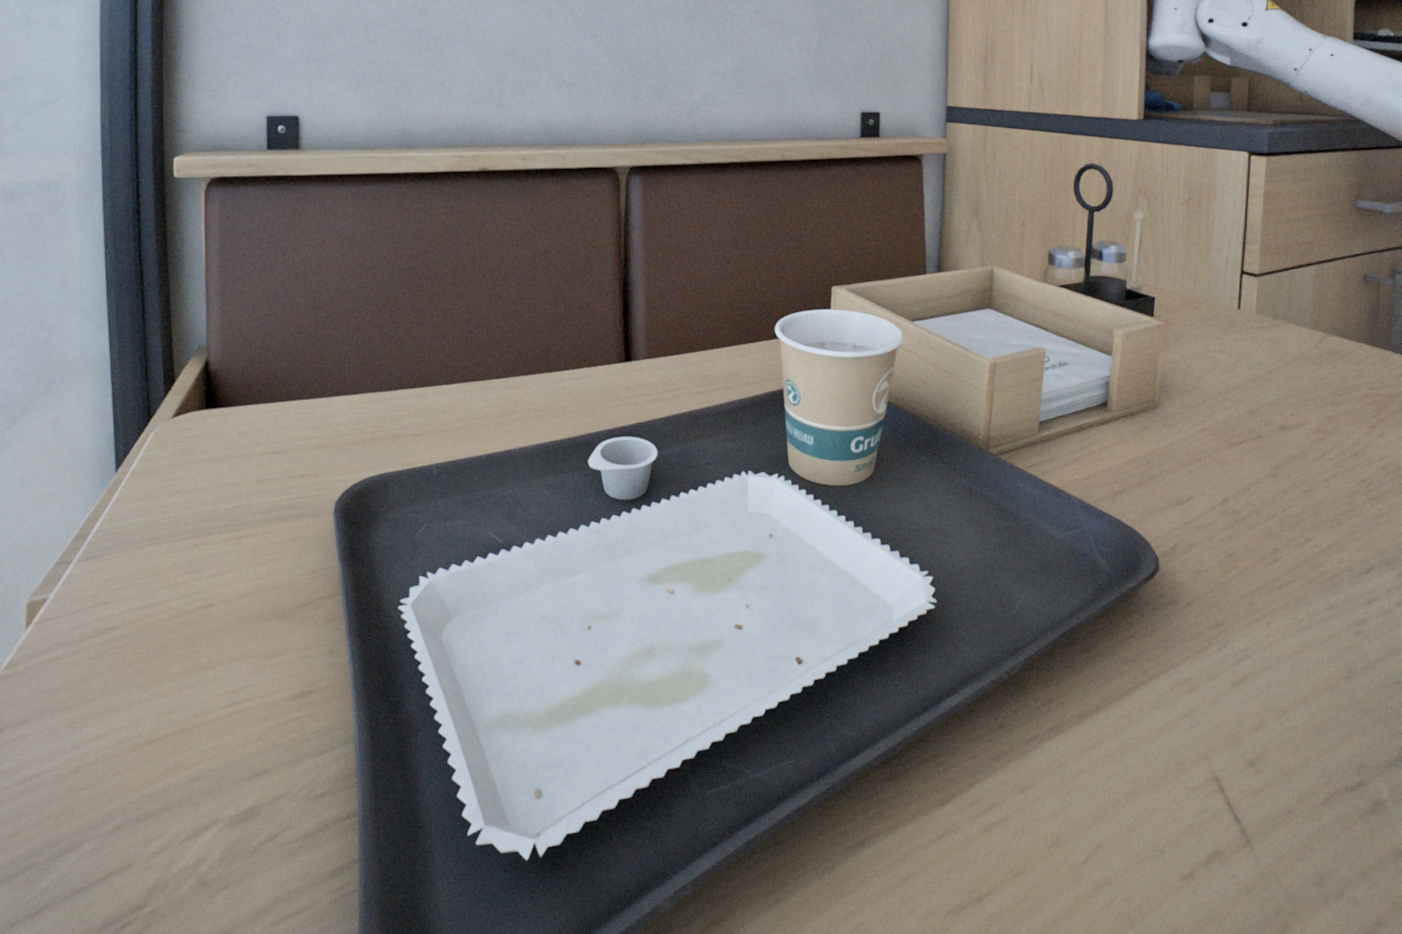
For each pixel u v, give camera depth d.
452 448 0.463
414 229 0.938
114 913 0.202
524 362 0.979
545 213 1.008
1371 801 0.240
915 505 0.398
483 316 0.963
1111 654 0.289
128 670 0.273
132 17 0.800
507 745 0.241
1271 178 0.827
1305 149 0.854
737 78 1.178
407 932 0.187
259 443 0.450
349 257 0.903
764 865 0.209
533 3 1.046
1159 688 0.273
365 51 0.960
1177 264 0.919
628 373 0.602
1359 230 0.925
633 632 0.298
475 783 0.215
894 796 0.230
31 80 0.803
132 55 0.801
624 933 0.179
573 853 0.208
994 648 0.288
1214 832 0.225
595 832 0.214
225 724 0.251
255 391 0.844
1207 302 0.770
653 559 0.350
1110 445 0.465
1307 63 0.841
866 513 0.392
